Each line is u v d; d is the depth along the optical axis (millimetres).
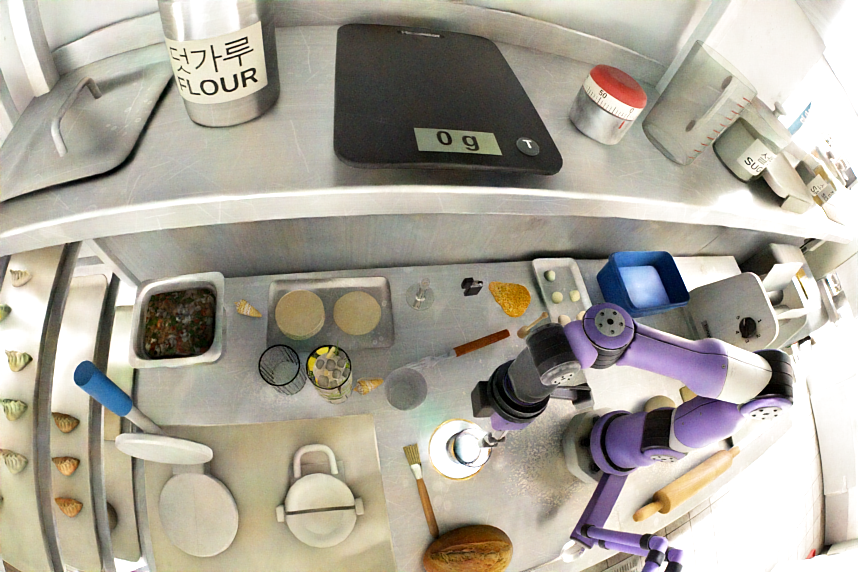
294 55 279
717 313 753
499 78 287
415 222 615
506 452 602
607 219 707
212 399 535
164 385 521
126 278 574
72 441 407
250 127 226
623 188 280
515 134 249
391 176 227
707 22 306
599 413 620
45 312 348
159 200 184
